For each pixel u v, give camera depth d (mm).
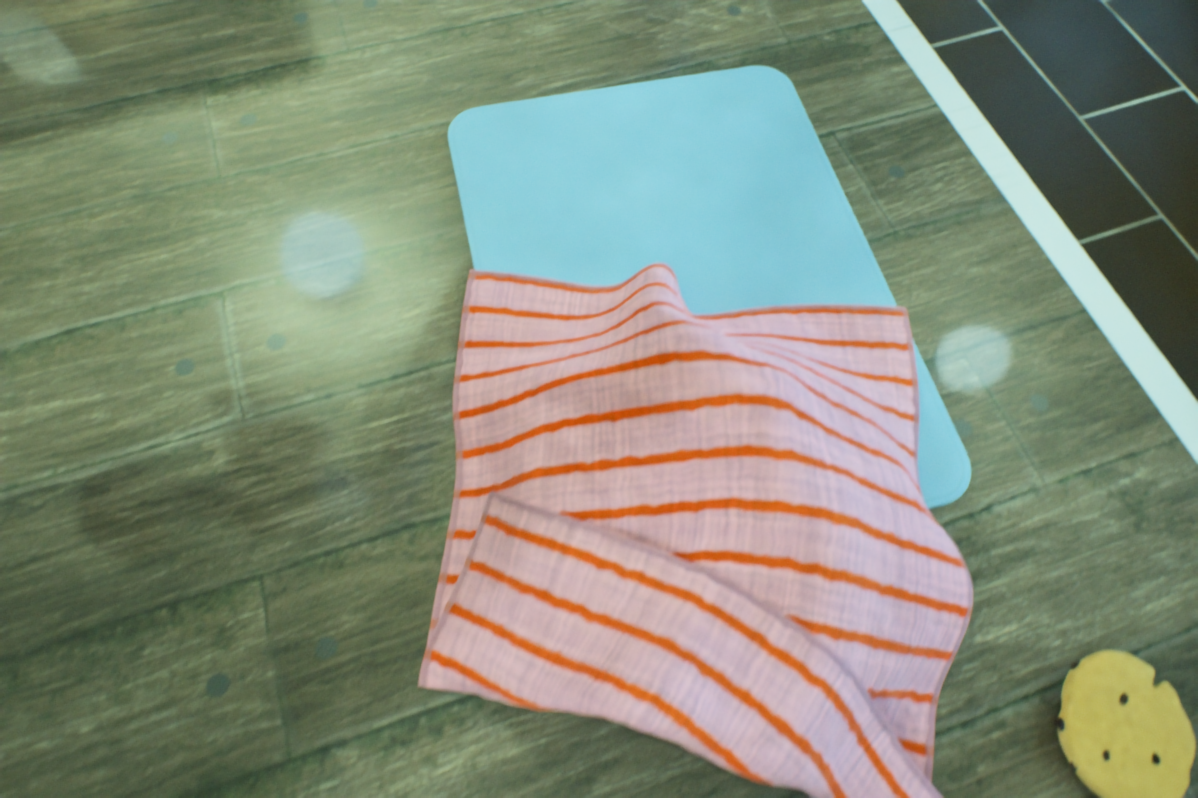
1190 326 1419
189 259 493
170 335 469
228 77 562
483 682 368
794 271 497
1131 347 486
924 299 494
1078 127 1627
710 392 369
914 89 575
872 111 564
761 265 498
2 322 470
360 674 388
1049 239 522
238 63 568
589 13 601
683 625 336
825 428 376
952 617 377
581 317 468
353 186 522
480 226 505
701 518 364
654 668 324
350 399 453
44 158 525
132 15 587
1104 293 504
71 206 508
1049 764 378
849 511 348
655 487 375
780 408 361
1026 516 433
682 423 373
